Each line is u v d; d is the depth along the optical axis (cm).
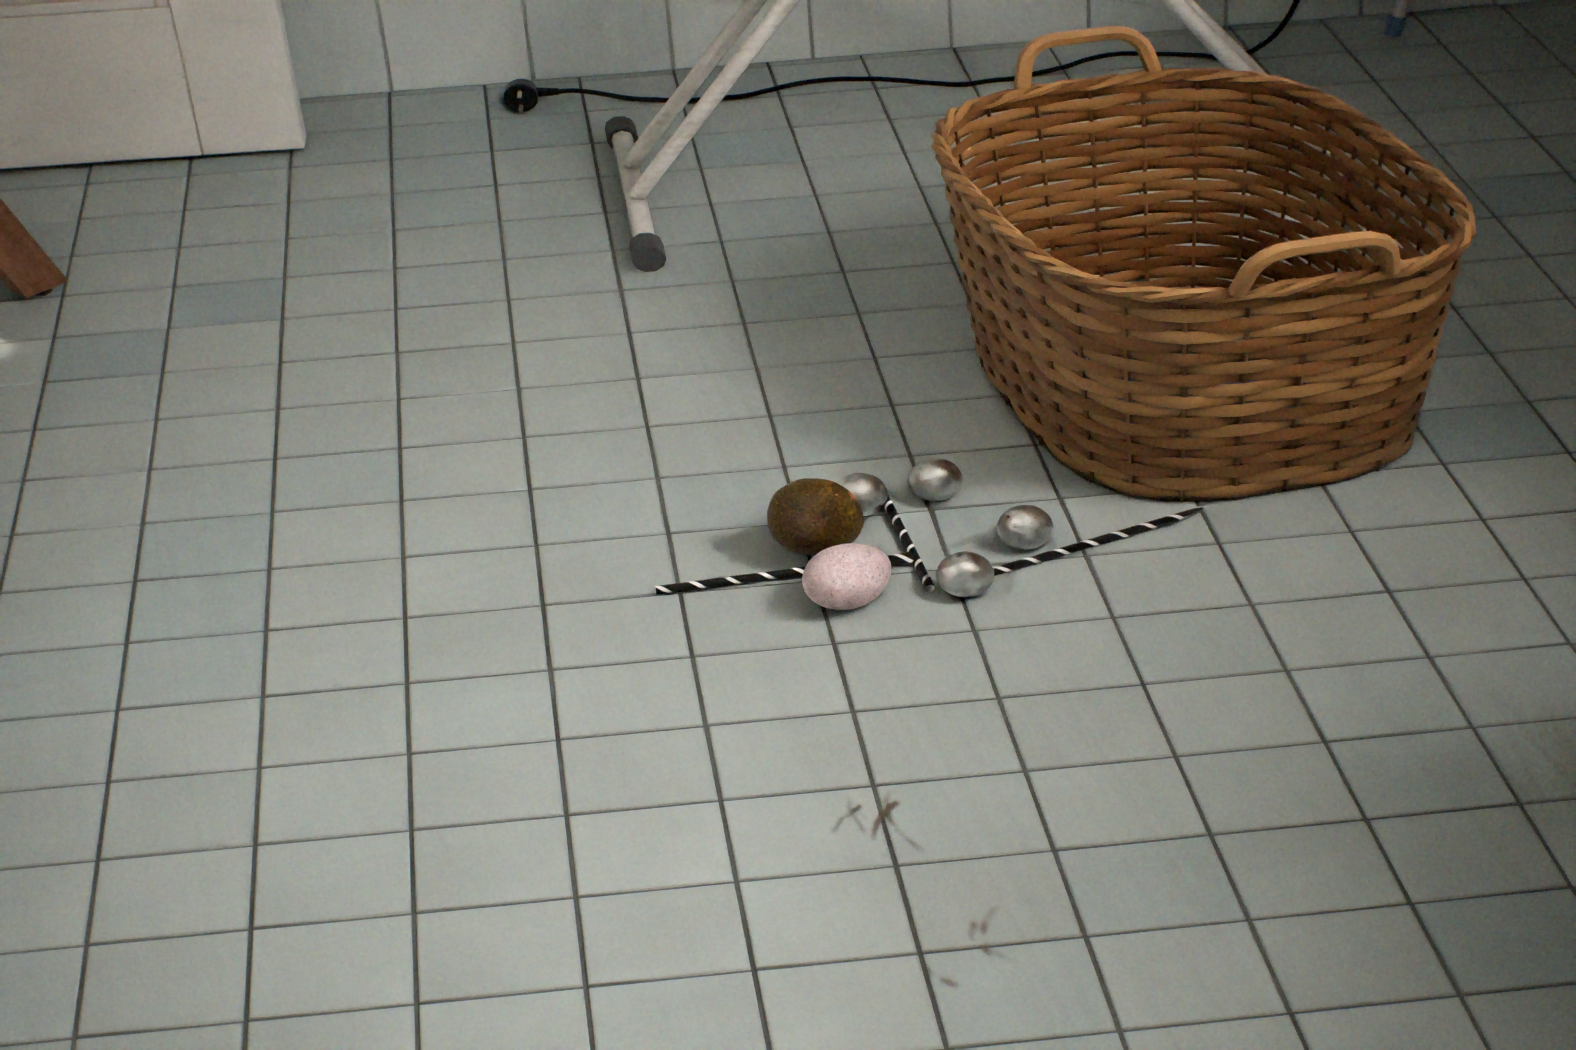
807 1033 182.5
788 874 197.5
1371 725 210.2
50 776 211.9
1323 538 234.2
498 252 292.0
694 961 189.4
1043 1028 181.9
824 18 333.8
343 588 234.1
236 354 273.7
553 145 316.9
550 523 242.1
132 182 312.9
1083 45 337.1
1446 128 309.9
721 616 227.7
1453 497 239.2
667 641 224.7
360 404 263.2
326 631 228.3
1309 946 187.9
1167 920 191.0
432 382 266.6
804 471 248.2
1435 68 325.7
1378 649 219.2
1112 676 217.5
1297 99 261.8
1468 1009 181.9
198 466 254.3
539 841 202.1
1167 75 265.2
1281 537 234.9
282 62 310.7
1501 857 195.4
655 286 283.1
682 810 204.6
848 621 226.2
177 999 188.3
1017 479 245.3
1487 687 213.9
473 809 205.8
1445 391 256.0
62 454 257.1
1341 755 207.0
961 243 252.7
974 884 195.4
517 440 255.7
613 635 225.9
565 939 192.1
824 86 329.1
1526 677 214.8
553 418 259.1
